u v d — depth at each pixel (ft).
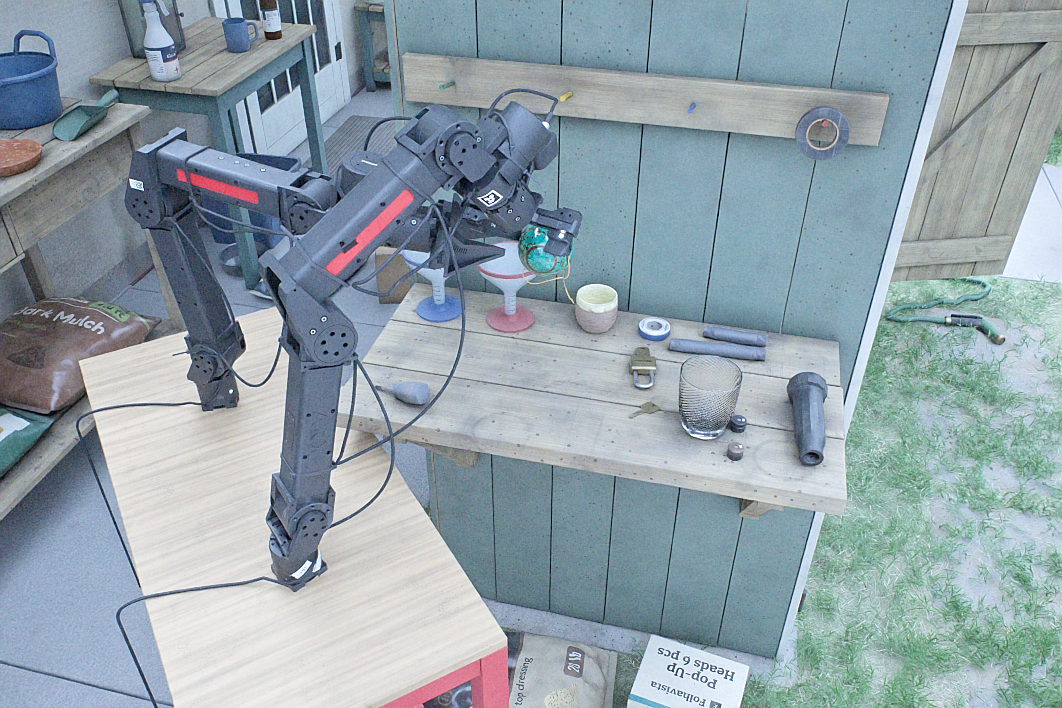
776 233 4.519
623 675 6.400
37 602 6.842
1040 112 9.226
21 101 6.939
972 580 7.089
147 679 6.307
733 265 4.683
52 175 6.729
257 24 10.739
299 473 3.499
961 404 8.864
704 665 5.751
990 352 9.574
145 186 3.936
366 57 15.397
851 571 7.083
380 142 13.917
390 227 3.161
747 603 6.163
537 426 4.208
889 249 4.414
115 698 6.187
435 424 4.217
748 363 4.613
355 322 9.956
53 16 8.773
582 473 5.833
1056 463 8.057
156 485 4.298
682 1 3.985
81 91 9.288
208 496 4.239
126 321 8.195
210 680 3.444
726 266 4.696
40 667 6.383
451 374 3.464
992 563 7.229
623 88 4.216
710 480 3.955
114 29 9.623
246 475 4.355
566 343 4.751
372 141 13.942
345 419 4.306
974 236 10.052
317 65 13.988
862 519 7.627
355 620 3.671
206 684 3.430
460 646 3.571
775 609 6.128
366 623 3.659
